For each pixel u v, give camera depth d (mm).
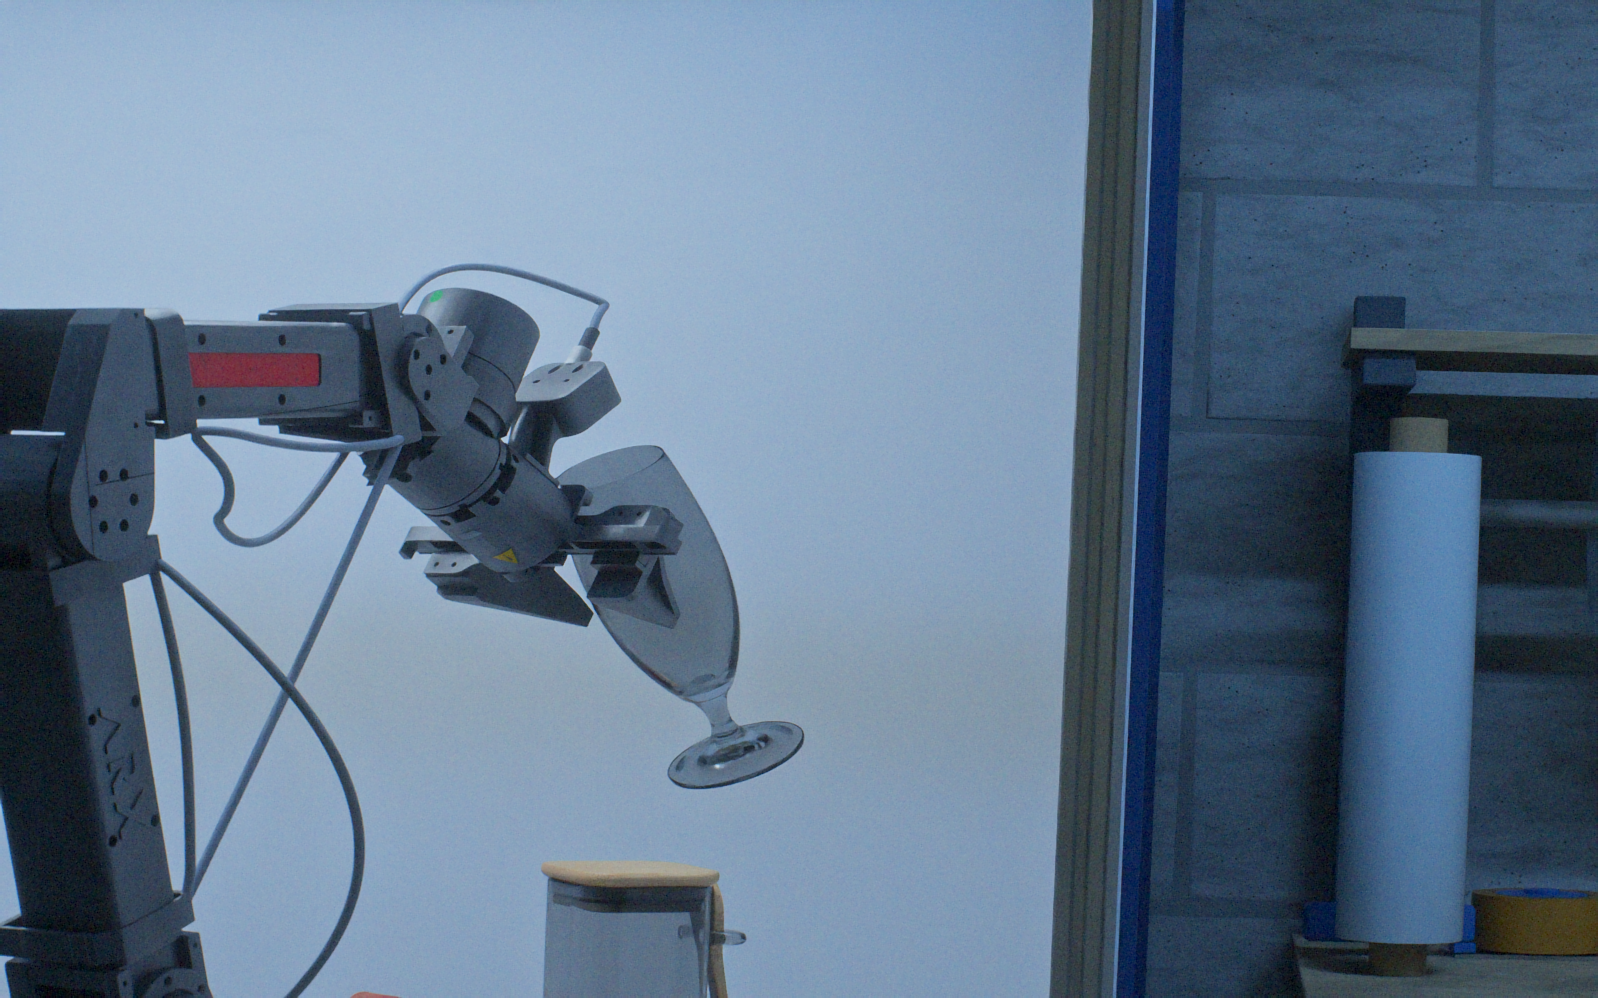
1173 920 2741
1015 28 2255
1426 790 2395
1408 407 2766
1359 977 2397
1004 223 2243
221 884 2224
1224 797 2748
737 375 2241
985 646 2219
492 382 1640
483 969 2212
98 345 1343
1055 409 2231
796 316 2243
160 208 2267
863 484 2231
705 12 2264
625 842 2216
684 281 2248
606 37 2265
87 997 1389
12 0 2284
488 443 1640
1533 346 2513
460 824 2221
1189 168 2796
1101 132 1369
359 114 2267
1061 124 2248
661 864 1983
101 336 1344
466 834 2220
